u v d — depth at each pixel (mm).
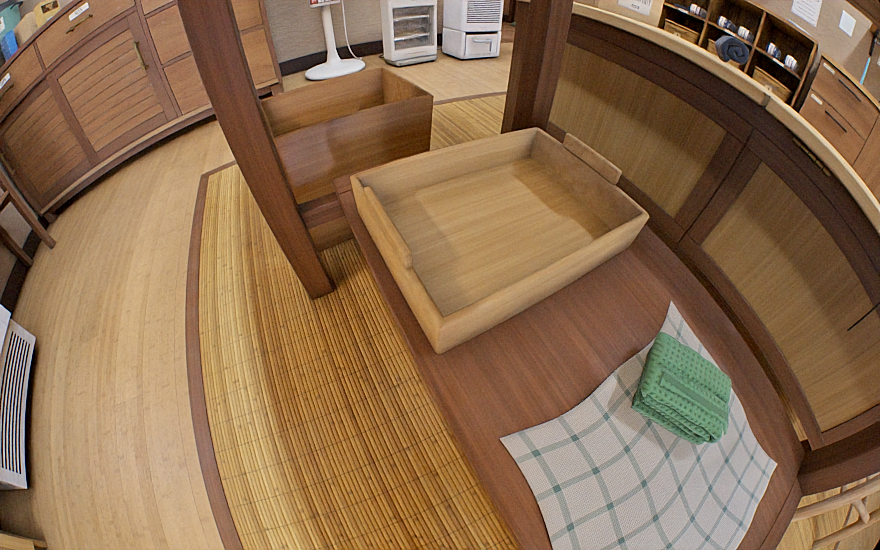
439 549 282
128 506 249
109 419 337
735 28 818
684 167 352
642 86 356
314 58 1349
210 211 670
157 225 652
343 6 1187
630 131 421
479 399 223
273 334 469
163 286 527
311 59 1345
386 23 1120
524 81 388
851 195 95
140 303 499
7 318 266
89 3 316
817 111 498
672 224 411
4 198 339
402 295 281
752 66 840
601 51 387
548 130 604
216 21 161
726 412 158
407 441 373
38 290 511
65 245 640
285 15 1093
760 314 282
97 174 819
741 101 217
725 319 249
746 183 259
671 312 259
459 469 349
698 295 271
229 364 433
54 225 738
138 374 403
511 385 228
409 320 265
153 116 838
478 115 925
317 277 470
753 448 155
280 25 1123
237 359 439
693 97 284
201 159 847
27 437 230
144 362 419
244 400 398
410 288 235
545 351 245
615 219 314
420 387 421
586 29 388
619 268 296
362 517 308
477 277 285
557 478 180
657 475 167
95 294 510
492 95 1044
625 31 326
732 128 248
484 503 319
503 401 221
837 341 142
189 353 439
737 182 272
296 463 348
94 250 610
